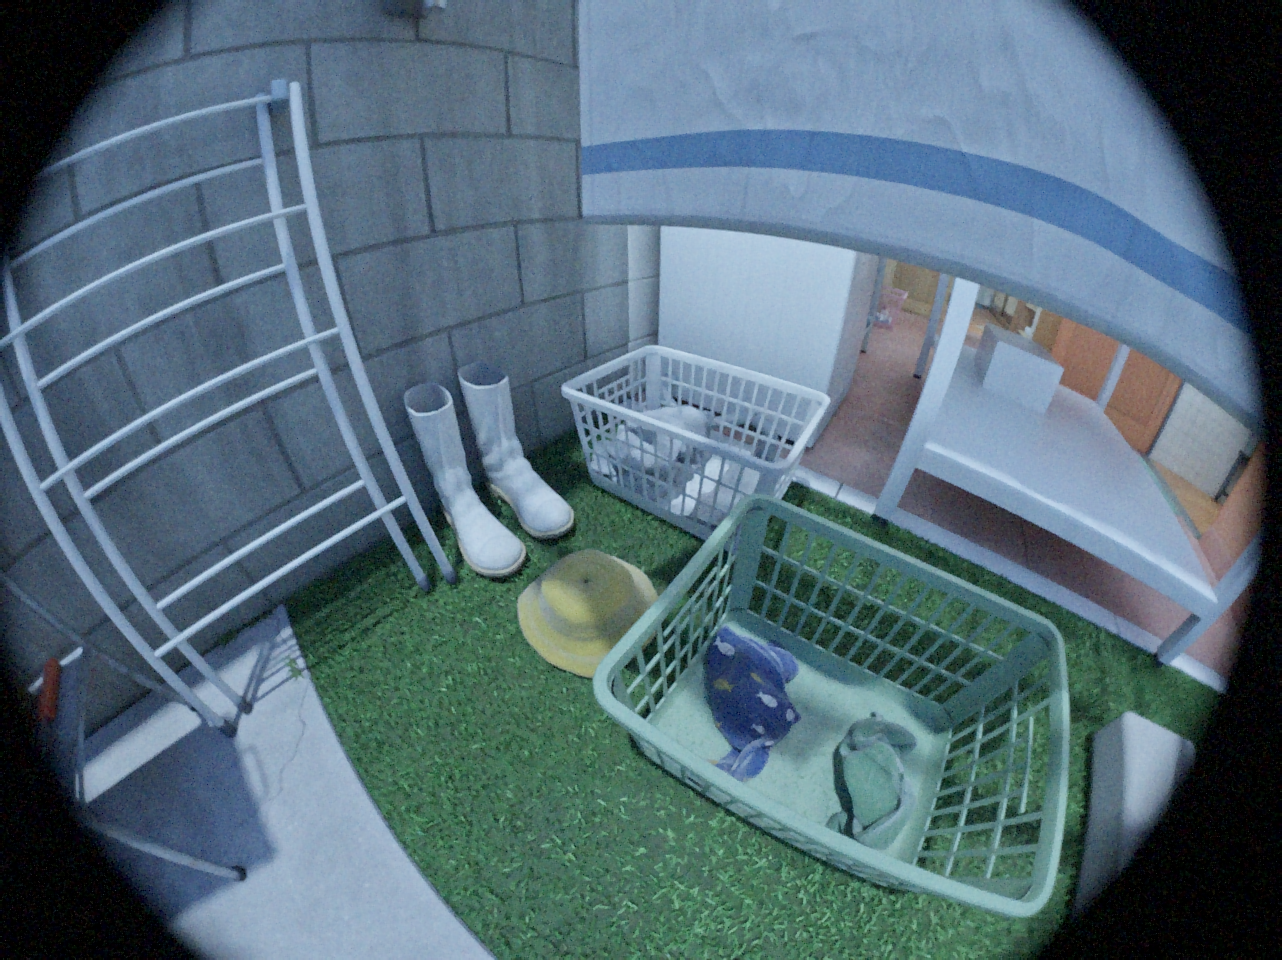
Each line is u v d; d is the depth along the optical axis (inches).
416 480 32.66
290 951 5.88
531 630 24.21
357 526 21.90
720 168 9.80
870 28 4.87
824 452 41.93
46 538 8.23
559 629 23.12
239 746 14.75
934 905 8.34
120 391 11.76
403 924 9.32
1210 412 23.60
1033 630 12.01
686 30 7.65
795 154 8.14
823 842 7.42
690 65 8.36
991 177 5.17
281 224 15.06
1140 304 3.97
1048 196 4.35
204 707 13.85
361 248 21.64
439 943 8.90
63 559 9.34
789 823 8.10
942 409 31.87
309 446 23.92
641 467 31.56
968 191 5.76
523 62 22.27
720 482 26.69
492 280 30.84
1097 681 14.65
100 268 8.41
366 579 28.05
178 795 10.19
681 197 11.27
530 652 24.02
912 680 19.96
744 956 8.80
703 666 22.48
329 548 27.62
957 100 4.71
